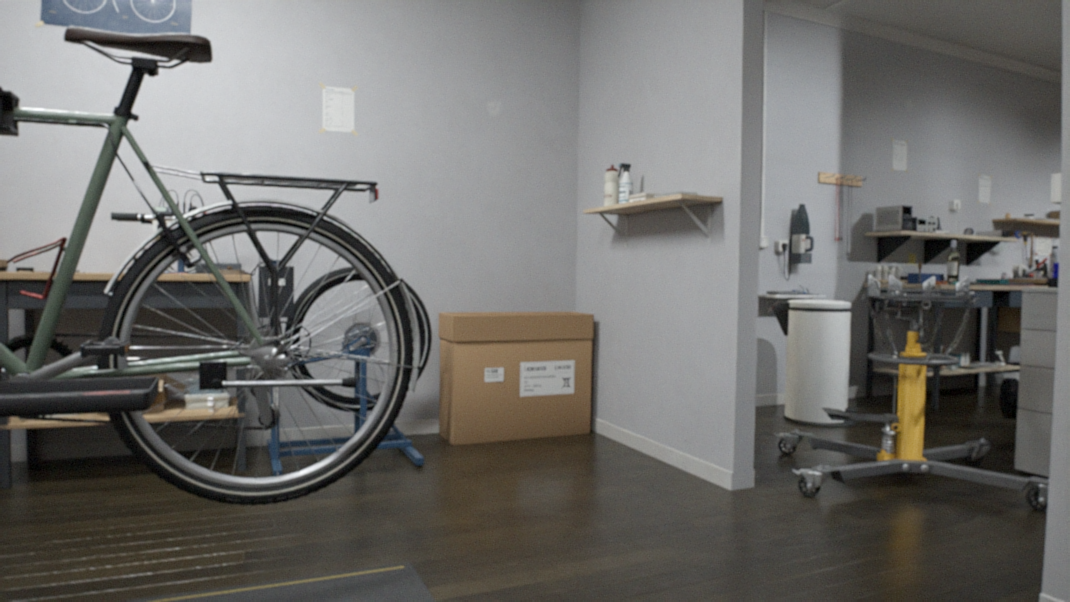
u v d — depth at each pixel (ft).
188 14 9.983
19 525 6.957
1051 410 9.130
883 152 15.896
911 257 16.385
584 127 12.443
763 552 6.750
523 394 11.329
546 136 12.396
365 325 9.985
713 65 9.126
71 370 4.491
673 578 6.149
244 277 9.072
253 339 4.981
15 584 5.637
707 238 9.232
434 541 6.931
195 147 10.094
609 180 10.803
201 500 7.966
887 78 15.891
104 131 9.602
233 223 4.750
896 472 8.933
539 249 12.409
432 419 11.687
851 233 15.542
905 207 14.909
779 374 14.793
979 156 17.356
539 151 12.349
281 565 6.258
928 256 16.487
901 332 16.327
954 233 17.024
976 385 17.299
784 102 14.624
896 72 16.011
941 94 16.689
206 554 6.442
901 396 9.172
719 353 9.012
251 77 10.375
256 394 5.027
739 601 5.707
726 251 8.893
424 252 11.558
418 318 10.437
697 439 9.422
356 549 6.679
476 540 6.981
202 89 10.104
